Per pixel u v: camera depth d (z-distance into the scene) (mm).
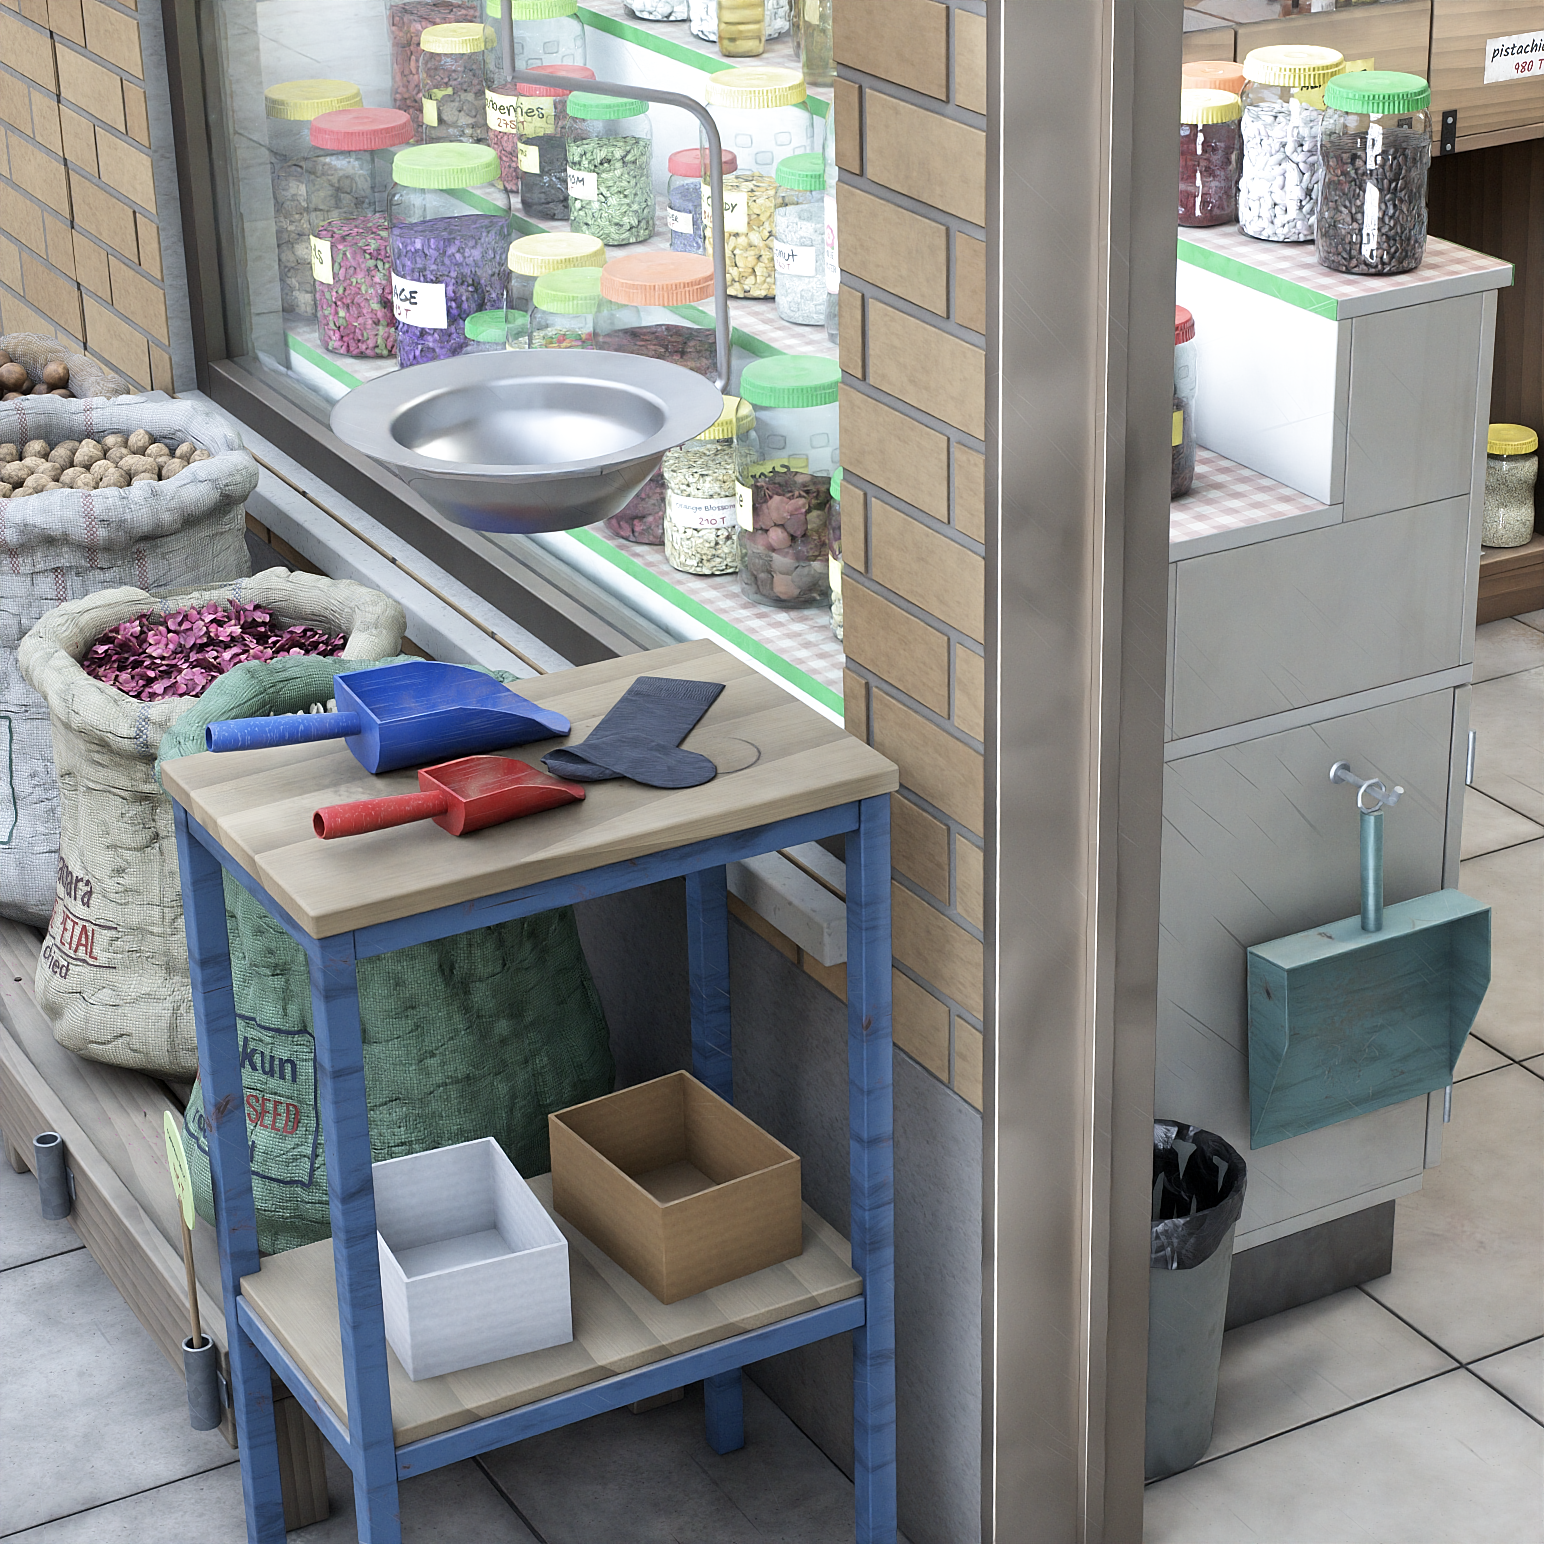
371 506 3503
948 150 2318
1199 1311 2856
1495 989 3701
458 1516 2893
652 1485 2925
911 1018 2645
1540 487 4680
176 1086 3178
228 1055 2576
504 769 2427
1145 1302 2705
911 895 2601
